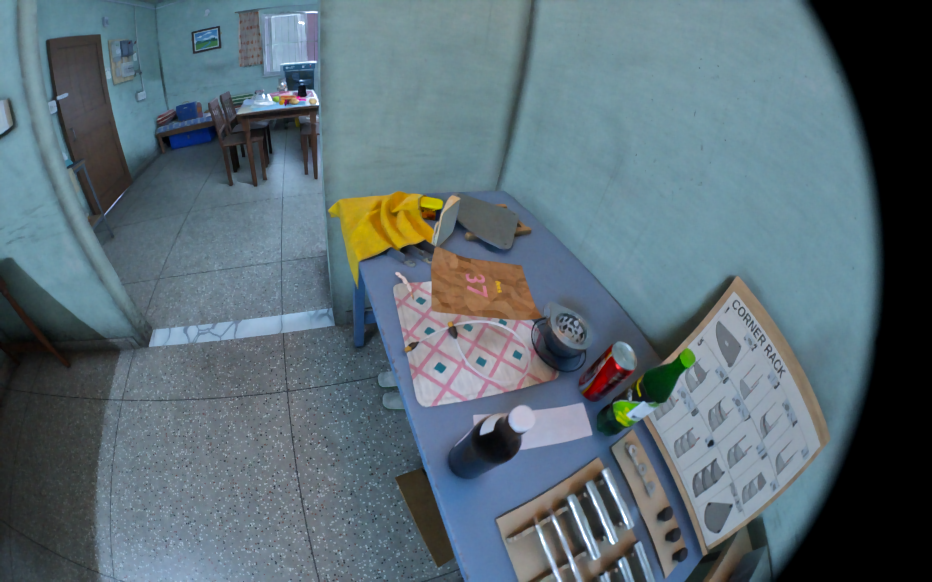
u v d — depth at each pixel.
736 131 0.214
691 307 0.397
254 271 1.751
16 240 0.630
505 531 0.267
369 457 0.980
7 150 0.422
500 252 0.753
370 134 0.888
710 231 0.336
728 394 0.217
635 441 0.332
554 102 0.727
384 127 0.882
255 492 0.827
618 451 0.327
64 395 0.899
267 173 2.903
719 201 0.301
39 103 0.447
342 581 0.596
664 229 0.463
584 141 0.660
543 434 0.382
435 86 0.820
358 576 0.615
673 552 0.132
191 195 2.550
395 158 0.965
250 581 0.547
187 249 1.896
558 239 0.847
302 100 2.346
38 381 0.886
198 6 2.864
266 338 1.384
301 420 1.082
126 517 0.590
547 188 0.858
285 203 2.405
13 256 0.656
